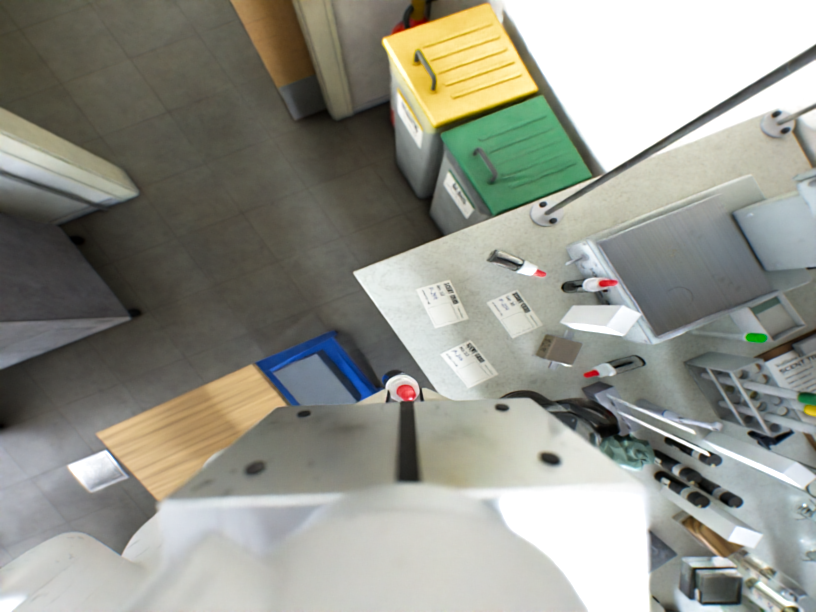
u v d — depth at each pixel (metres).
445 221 1.155
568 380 0.439
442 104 0.716
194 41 1.220
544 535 0.073
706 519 0.390
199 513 0.072
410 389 0.181
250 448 0.099
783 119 0.418
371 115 1.268
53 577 0.268
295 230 1.282
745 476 0.461
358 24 0.897
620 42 0.562
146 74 1.219
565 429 0.105
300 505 0.072
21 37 1.191
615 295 0.387
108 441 0.539
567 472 0.080
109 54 1.209
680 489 0.415
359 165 1.278
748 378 0.382
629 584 0.074
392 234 1.301
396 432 0.108
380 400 0.178
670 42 0.501
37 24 1.190
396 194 1.292
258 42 0.879
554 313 0.432
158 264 1.265
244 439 0.106
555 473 0.079
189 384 1.300
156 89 1.224
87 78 1.210
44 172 0.982
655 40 0.516
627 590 0.074
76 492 1.306
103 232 1.248
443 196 1.001
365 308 1.315
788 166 0.435
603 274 0.382
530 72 0.769
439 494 0.068
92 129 1.222
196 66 1.226
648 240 0.371
